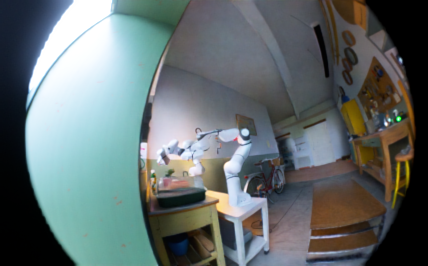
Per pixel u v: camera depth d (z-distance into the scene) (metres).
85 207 0.099
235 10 1.031
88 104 0.176
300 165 4.867
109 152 0.202
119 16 0.264
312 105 4.392
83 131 0.156
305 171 3.939
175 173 1.426
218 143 2.088
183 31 1.305
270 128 3.777
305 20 0.956
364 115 1.153
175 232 0.364
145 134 0.362
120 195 0.184
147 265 0.121
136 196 0.212
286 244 0.619
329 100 3.743
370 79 0.541
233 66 2.262
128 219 0.170
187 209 0.436
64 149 0.098
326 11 0.536
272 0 0.778
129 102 0.276
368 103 0.842
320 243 0.338
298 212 1.158
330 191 0.715
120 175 0.204
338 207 0.410
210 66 2.199
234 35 1.504
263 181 2.017
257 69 2.375
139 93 0.305
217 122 2.254
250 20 1.002
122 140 0.236
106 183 0.170
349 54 0.760
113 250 0.090
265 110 4.041
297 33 1.285
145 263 0.123
